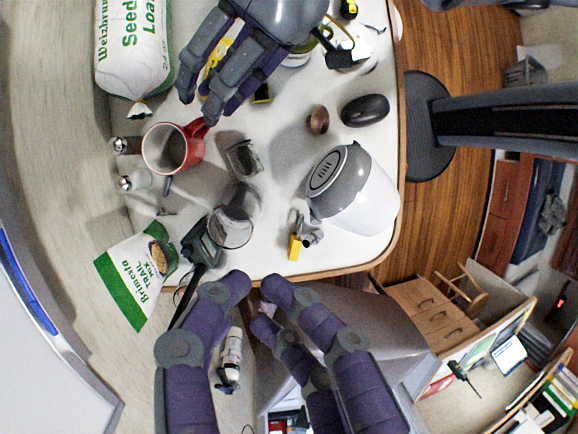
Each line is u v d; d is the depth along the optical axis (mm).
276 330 142
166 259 348
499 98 456
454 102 669
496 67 1010
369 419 56
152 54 203
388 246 459
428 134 871
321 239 433
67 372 132
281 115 346
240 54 141
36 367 94
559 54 632
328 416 84
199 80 306
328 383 105
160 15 201
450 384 945
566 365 461
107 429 141
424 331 946
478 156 1237
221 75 153
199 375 58
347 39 310
